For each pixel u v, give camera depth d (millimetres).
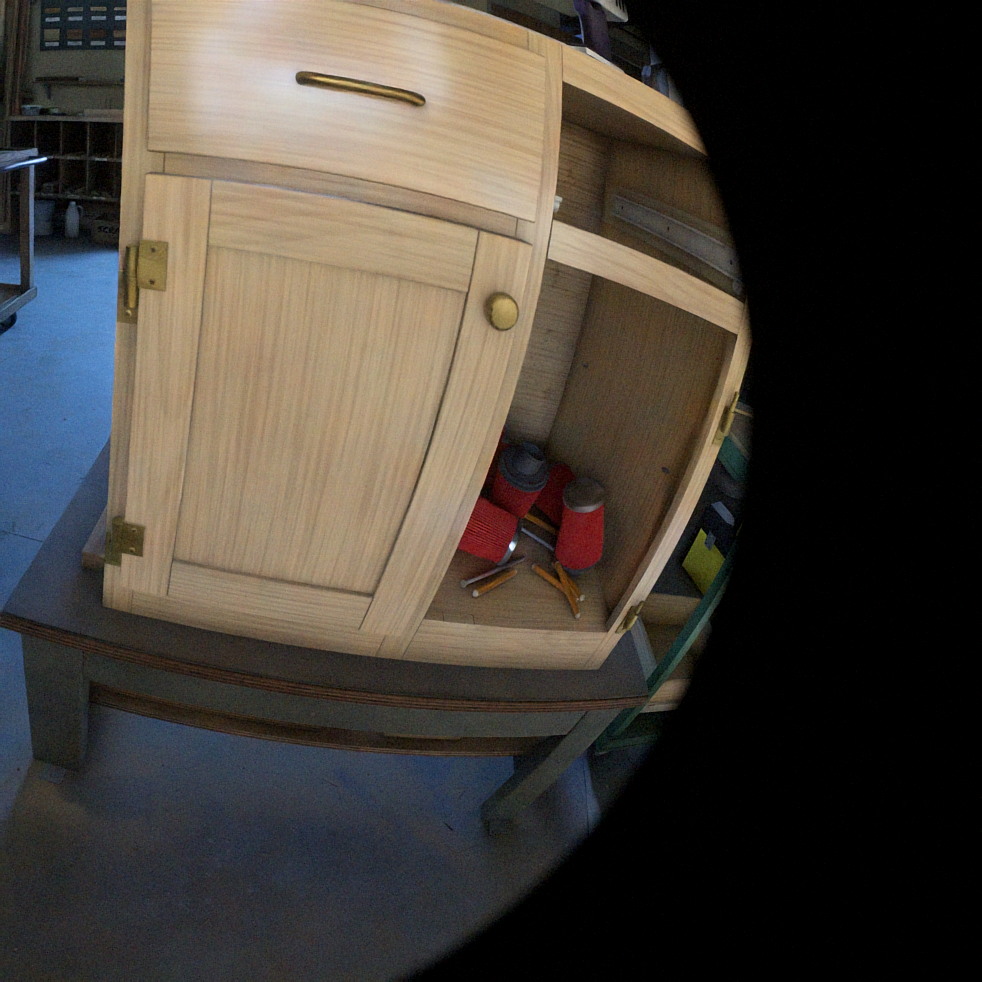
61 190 4165
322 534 594
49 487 1704
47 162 4313
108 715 1045
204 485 614
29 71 4261
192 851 775
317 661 666
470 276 433
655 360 548
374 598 599
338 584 614
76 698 813
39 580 800
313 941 577
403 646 641
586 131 666
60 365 2416
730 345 343
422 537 549
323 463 560
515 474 685
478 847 658
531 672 587
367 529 574
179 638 712
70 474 1763
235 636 712
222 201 482
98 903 687
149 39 457
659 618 839
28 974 555
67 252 3994
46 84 4273
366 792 839
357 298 484
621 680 518
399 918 575
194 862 754
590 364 769
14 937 619
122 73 4065
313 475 569
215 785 896
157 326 550
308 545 605
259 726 820
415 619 618
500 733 610
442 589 656
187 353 552
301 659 671
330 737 786
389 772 869
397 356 492
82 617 743
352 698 627
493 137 376
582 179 708
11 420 2027
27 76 4284
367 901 627
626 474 602
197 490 619
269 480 588
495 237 410
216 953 586
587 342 786
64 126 3981
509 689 572
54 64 4179
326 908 633
